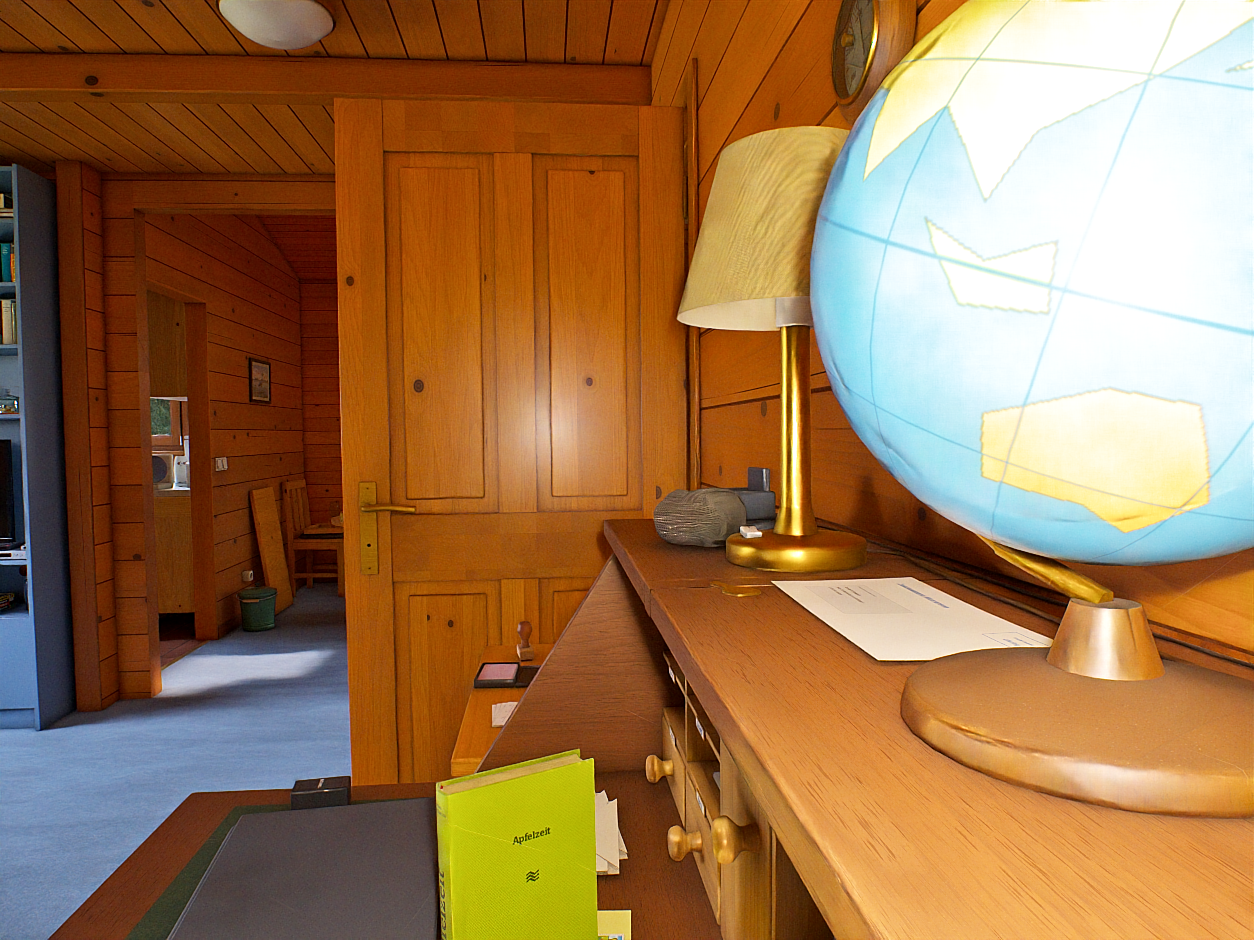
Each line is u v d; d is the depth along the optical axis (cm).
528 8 228.5
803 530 70.5
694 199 188.0
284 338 620.1
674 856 80.2
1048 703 28.0
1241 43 19.7
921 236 24.0
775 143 64.8
